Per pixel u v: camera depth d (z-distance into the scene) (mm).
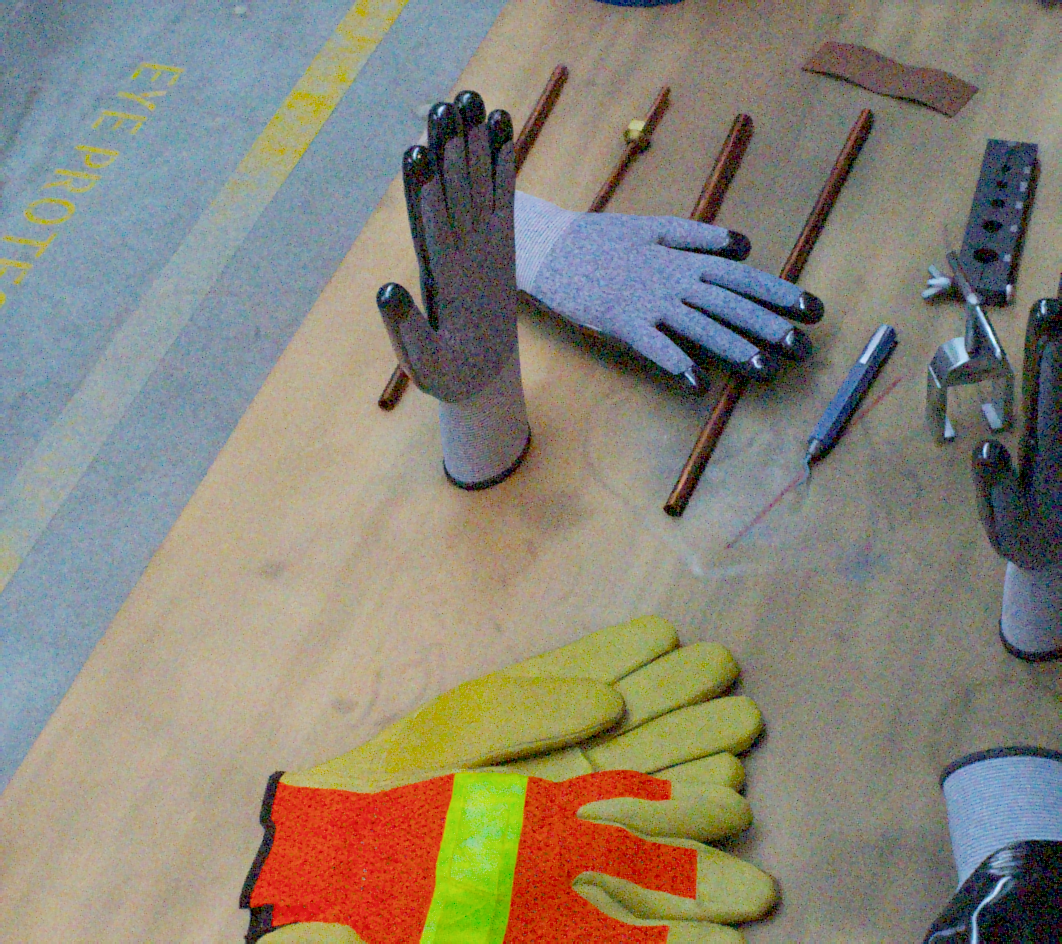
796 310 1474
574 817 1205
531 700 1269
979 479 1174
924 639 1312
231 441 1467
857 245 1558
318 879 1192
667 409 1459
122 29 3453
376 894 1184
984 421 1431
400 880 1185
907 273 1534
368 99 3283
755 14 1757
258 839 1247
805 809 1235
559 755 1256
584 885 1183
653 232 1521
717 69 1710
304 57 3368
